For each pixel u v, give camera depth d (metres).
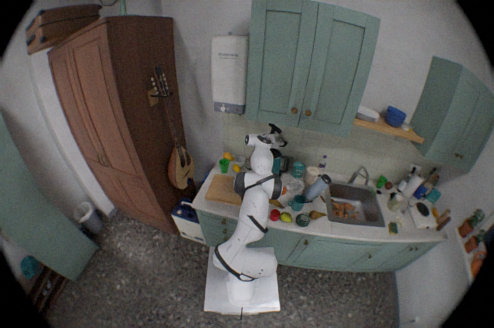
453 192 0.824
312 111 0.852
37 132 0.915
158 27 0.863
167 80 1.134
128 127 0.884
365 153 1.225
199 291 1.303
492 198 0.364
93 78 0.725
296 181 1.313
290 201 1.068
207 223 1.260
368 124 0.872
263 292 0.746
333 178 1.362
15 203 0.518
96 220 1.566
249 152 1.514
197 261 1.553
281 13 0.615
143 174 1.113
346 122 0.832
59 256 0.875
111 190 1.524
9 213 0.445
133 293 1.155
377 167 1.262
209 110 1.365
